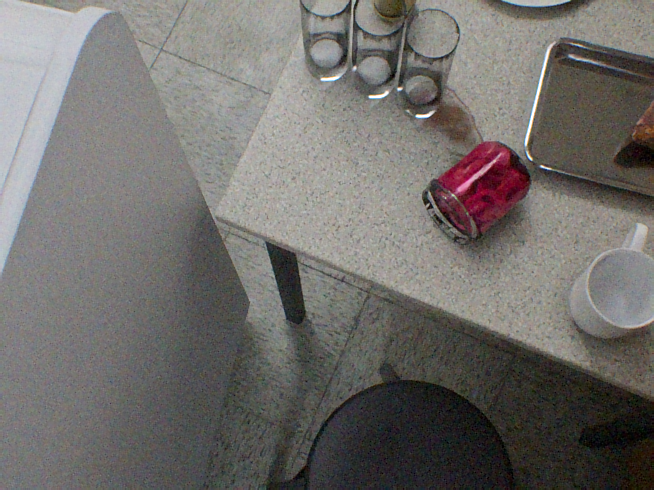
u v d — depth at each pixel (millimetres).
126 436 1007
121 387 938
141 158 822
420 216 1055
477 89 1097
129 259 859
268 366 1751
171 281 1047
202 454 1571
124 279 858
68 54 623
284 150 1078
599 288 1025
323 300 1785
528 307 1027
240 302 1597
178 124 1884
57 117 613
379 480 1262
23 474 709
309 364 1752
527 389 1738
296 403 1732
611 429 1519
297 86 1099
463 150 1077
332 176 1069
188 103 1896
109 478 976
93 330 800
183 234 1052
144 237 892
